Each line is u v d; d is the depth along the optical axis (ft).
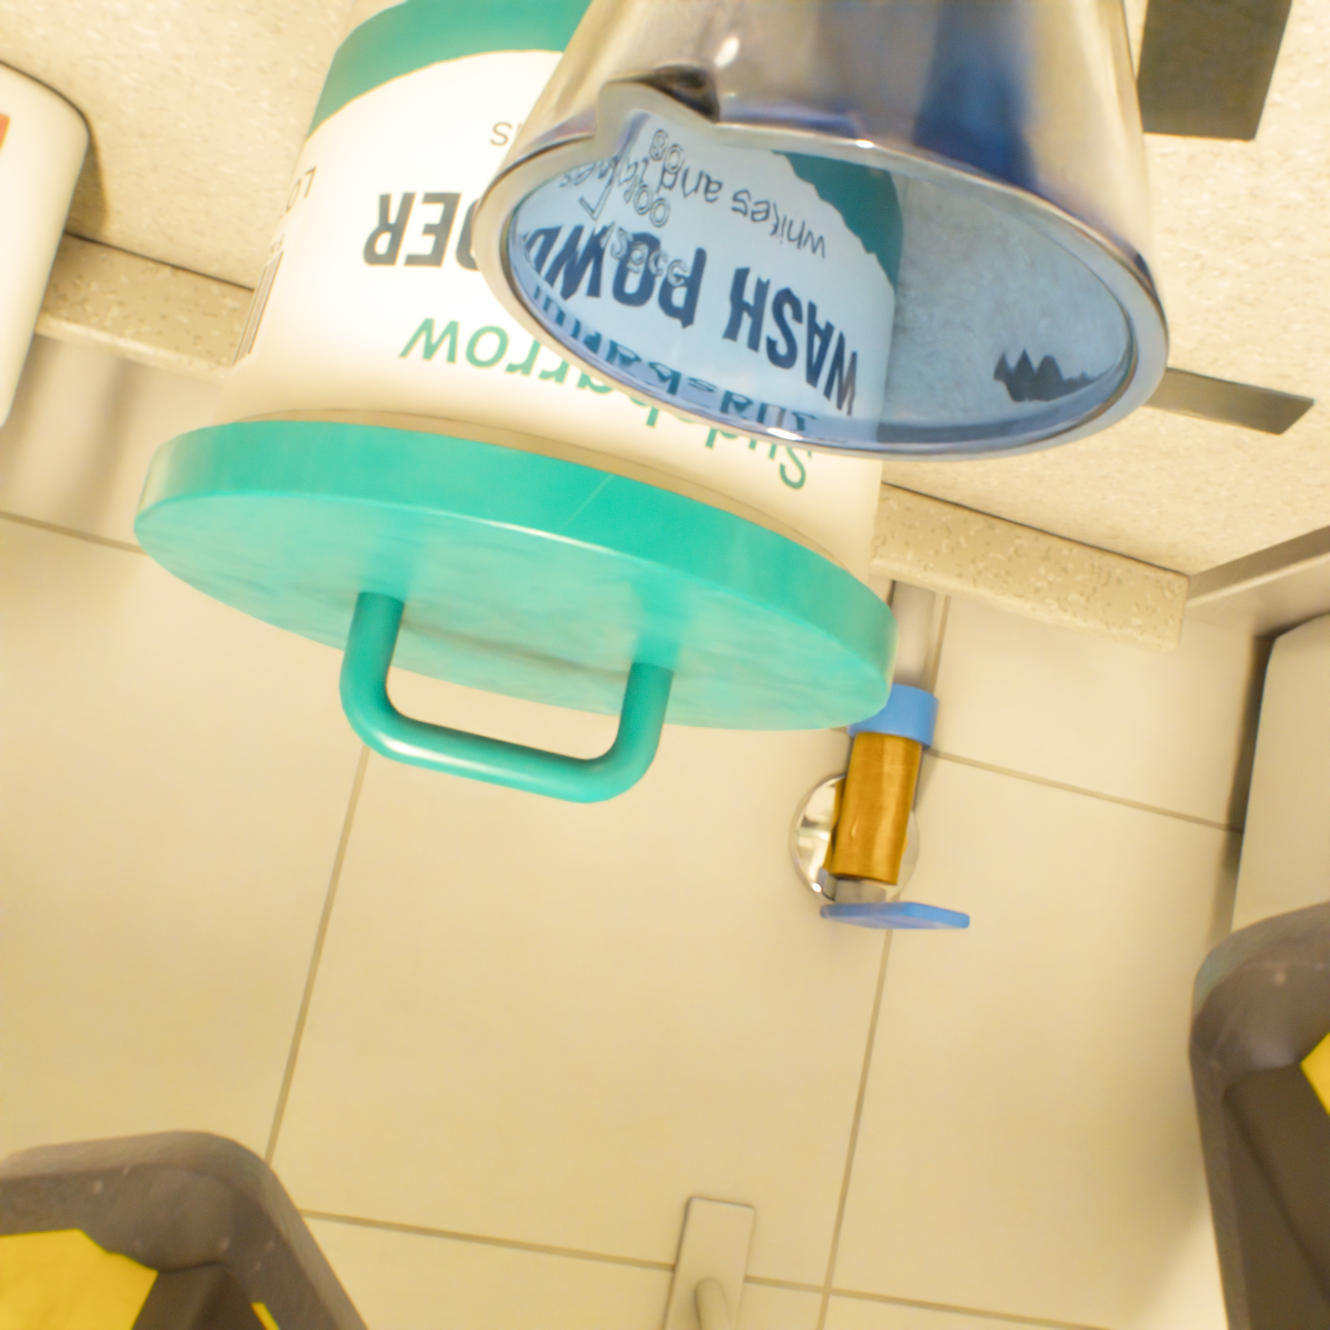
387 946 1.758
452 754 1.089
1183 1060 2.053
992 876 1.997
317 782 1.754
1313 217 1.145
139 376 1.744
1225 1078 0.178
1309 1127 0.164
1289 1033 0.171
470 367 0.918
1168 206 1.167
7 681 1.668
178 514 0.978
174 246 1.573
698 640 1.042
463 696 1.815
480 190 0.948
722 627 0.995
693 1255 1.813
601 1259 1.793
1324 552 1.817
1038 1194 1.968
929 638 2.007
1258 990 0.175
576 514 0.879
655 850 1.865
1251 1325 0.193
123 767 1.694
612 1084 1.819
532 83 0.962
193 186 1.436
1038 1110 1.981
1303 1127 0.164
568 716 1.851
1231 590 1.989
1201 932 2.082
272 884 1.728
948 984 1.962
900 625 1.919
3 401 1.296
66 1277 0.184
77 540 1.705
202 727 1.723
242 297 1.629
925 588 1.927
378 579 1.045
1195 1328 2.015
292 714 1.754
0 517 1.684
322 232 0.991
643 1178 1.818
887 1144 1.914
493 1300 1.752
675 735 1.889
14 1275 0.186
